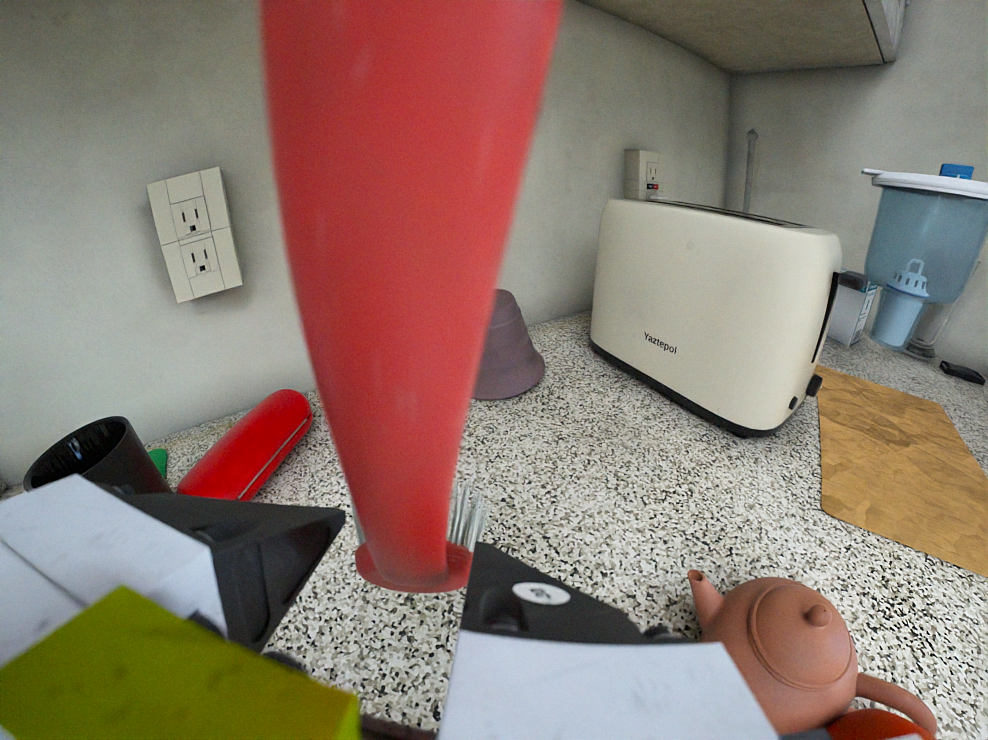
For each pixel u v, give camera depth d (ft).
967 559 0.435
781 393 0.841
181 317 1.001
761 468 0.839
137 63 0.624
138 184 0.770
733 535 0.676
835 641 0.299
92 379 0.876
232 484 0.759
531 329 1.745
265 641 0.201
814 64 1.326
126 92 0.642
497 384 1.223
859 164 1.396
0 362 0.672
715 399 0.984
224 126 0.843
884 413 0.934
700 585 0.469
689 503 0.782
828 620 0.306
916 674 0.316
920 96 1.001
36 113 0.528
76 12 0.481
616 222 1.174
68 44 0.504
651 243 1.059
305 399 1.097
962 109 0.874
